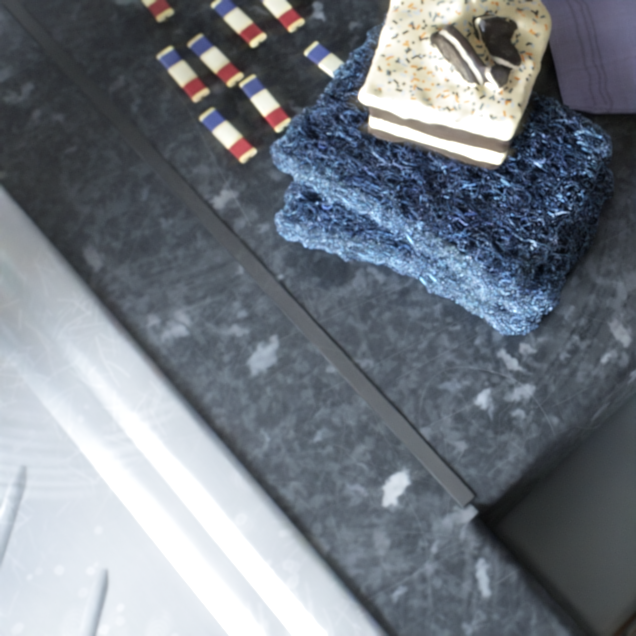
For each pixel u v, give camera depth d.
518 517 0.789
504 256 0.730
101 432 0.744
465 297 0.761
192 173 0.806
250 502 0.721
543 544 0.783
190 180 0.804
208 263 0.782
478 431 0.741
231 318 0.768
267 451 0.736
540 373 0.755
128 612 0.711
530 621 0.699
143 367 0.752
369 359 0.758
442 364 0.757
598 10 0.825
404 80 0.725
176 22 0.850
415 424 0.743
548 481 0.798
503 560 0.713
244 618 0.705
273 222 0.793
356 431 0.741
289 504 0.725
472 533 0.718
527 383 0.752
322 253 0.785
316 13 0.853
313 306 0.771
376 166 0.751
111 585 0.716
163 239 0.789
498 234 0.737
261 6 0.855
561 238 0.757
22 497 0.736
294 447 0.737
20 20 0.849
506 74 0.725
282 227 0.760
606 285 0.777
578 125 0.765
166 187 0.802
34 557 0.723
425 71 0.729
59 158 0.810
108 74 0.834
